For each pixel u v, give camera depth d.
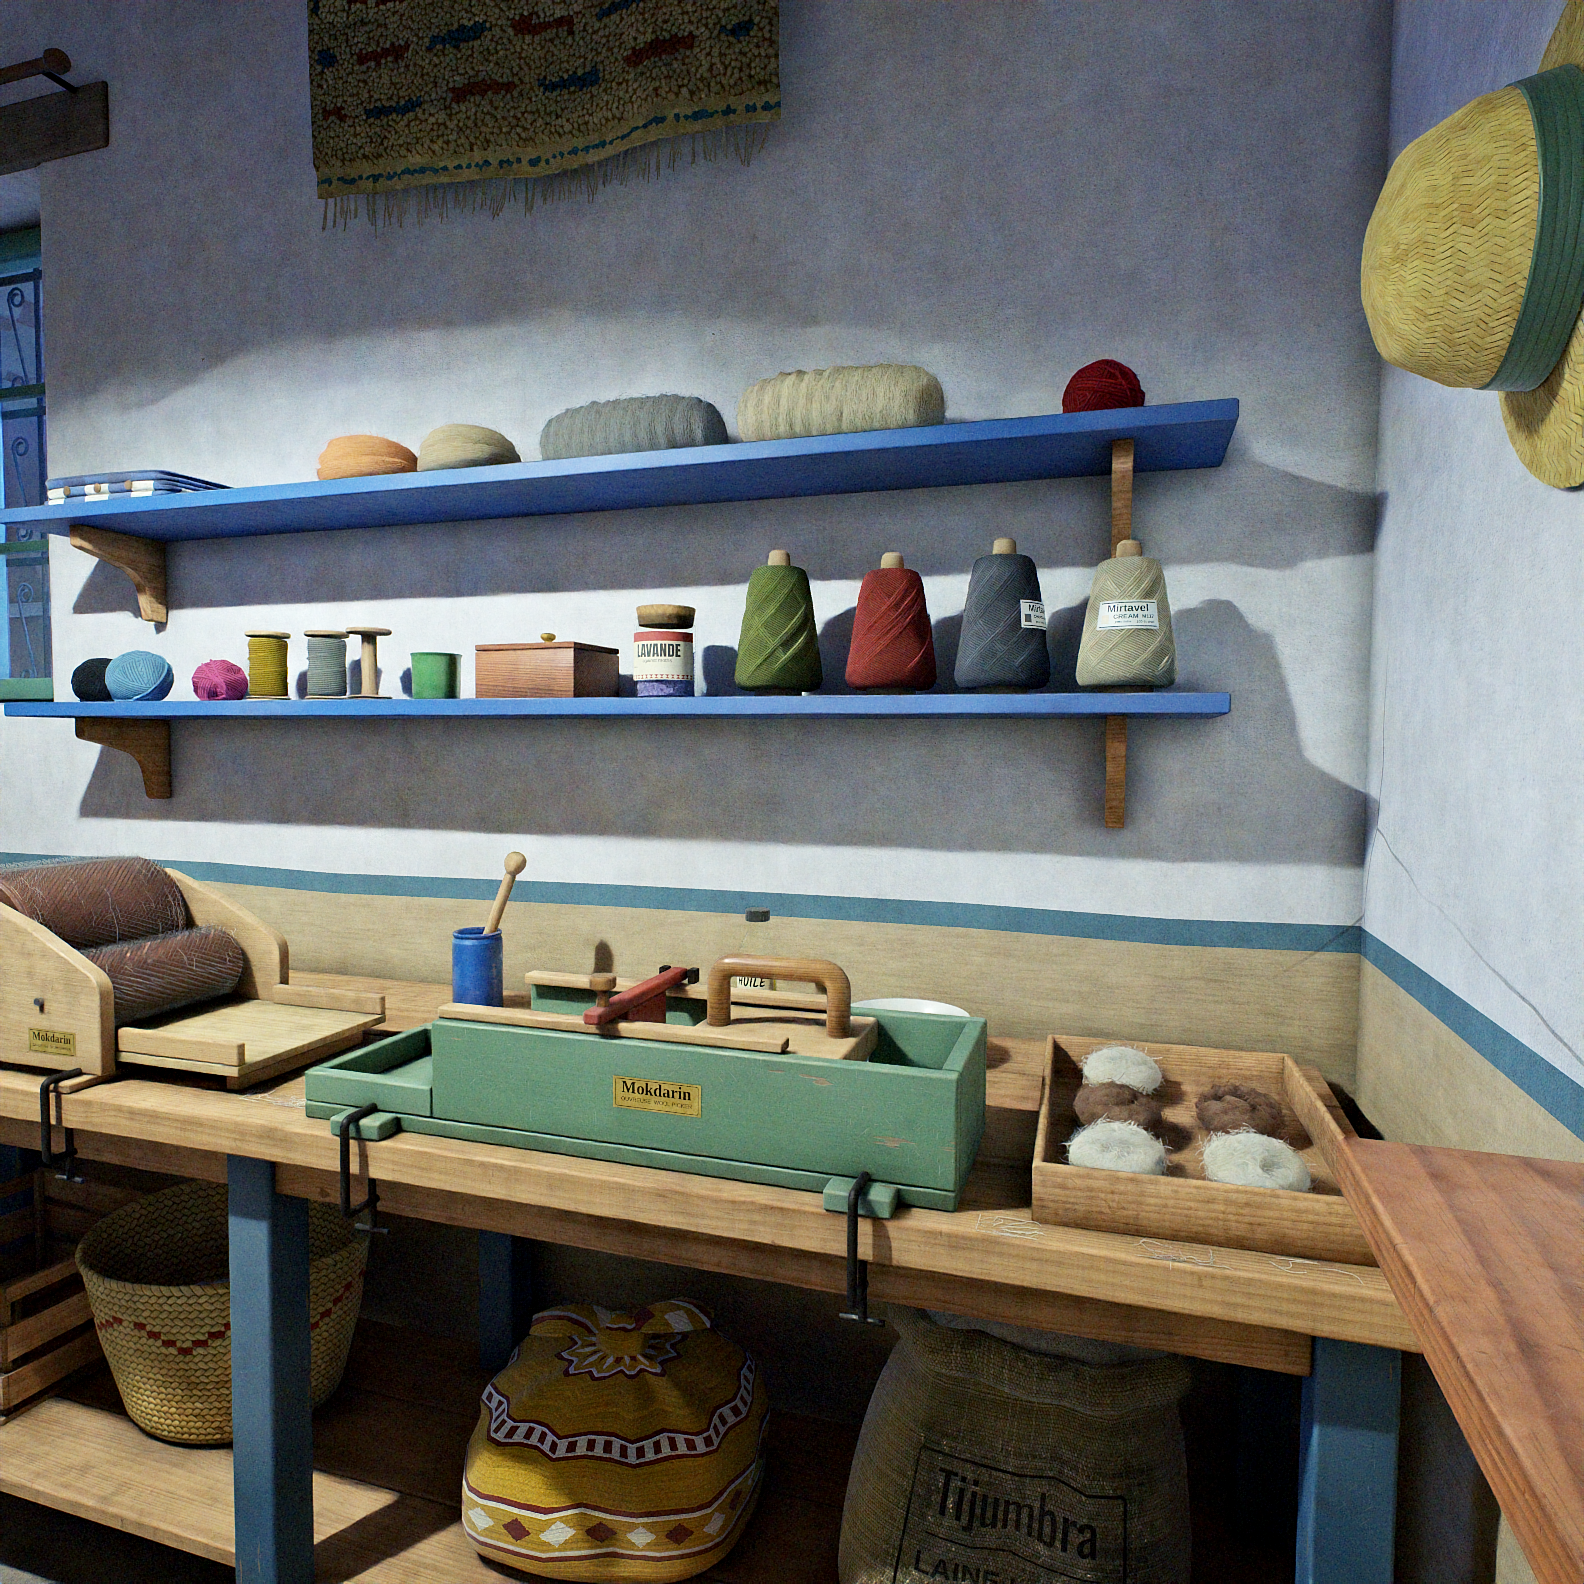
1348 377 1.246
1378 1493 0.779
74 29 1.849
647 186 1.519
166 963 1.297
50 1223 1.830
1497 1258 0.354
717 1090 0.924
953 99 1.376
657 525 1.539
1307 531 1.267
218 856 1.830
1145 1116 0.968
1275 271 1.266
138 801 1.884
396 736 1.700
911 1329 1.092
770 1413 1.481
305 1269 1.158
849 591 1.451
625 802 1.577
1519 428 0.754
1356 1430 0.782
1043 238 1.348
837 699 1.253
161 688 1.672
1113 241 1.322
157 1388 1.371
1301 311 1.259
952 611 1.407
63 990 1.172
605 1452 1.178
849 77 1.418
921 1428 1.073
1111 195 1.320
